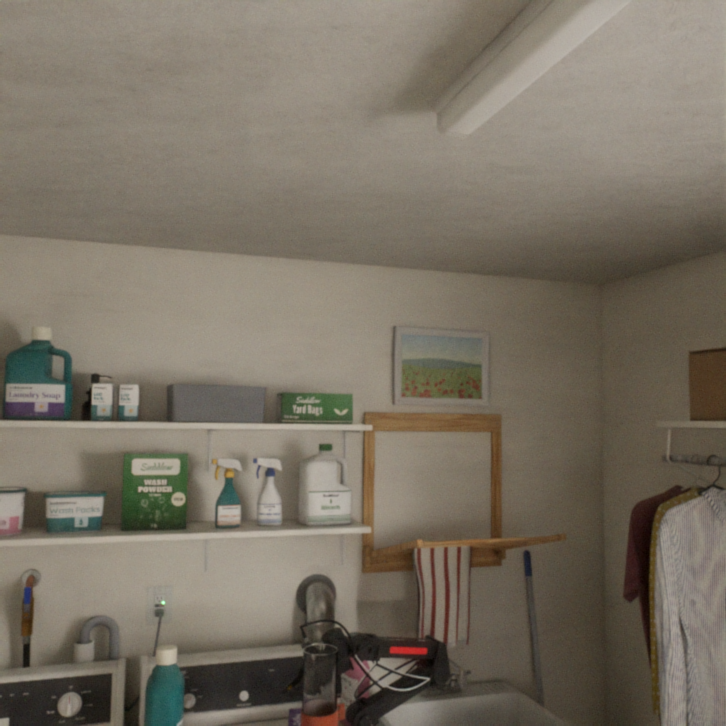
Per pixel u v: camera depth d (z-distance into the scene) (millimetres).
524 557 2873
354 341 2731
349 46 1154
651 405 2769
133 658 2412
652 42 1130
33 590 2333
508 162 1659
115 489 2431
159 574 2456
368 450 2700
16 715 2087
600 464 3032
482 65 1160
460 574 2498
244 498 2563
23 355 2213
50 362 2277
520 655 2855
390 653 2070
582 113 1391
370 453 2701
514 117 1414
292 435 2632
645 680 2745
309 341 2677
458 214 2079
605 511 3010
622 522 2905
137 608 2427
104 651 2386
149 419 2481
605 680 2967
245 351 2600
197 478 2517
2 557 2312
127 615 2416
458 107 1250
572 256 2583
